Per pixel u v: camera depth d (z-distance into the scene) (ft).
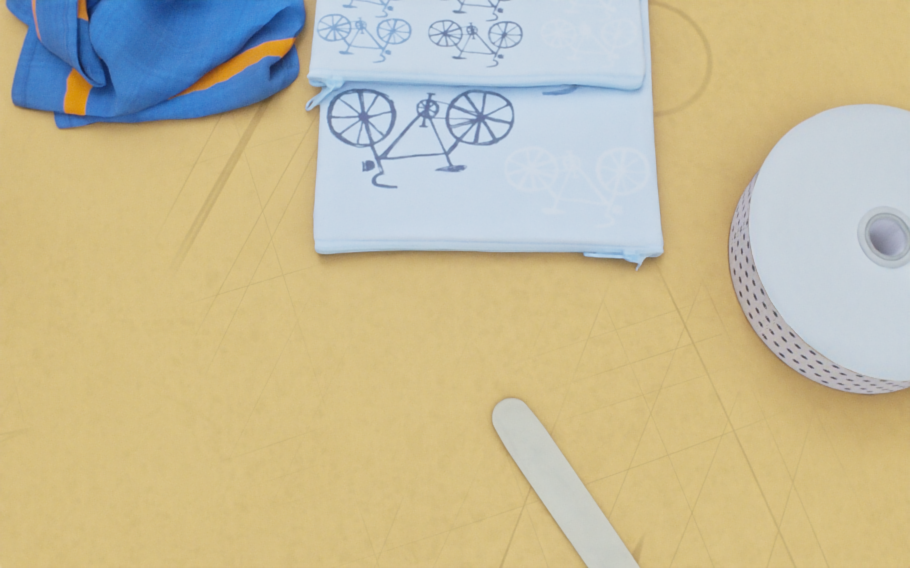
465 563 1.398
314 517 1.421
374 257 1.539
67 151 1.608
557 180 1.530
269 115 1.617
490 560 1.398
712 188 1.562
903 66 1.624
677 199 1.558
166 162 1.597
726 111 1.603
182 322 1.514
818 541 1.393
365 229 1.512
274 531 1.416
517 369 1.481
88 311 1.523
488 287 1.521
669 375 1.473
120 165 1.597
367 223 1.517
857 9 1.659
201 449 1.454
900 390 1.455
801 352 1.394
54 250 1.555
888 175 1.426
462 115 1.589
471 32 1.607
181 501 1.431
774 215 1.407
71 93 1.598
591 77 1.568
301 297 1.522
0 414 1.475
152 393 1.481
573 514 1.402
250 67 1.589
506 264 1.531
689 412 1.456
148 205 1.574
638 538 1.403
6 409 1.477
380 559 1.402
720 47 1.639
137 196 1.580
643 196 1.519
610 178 1.530
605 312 1.505
